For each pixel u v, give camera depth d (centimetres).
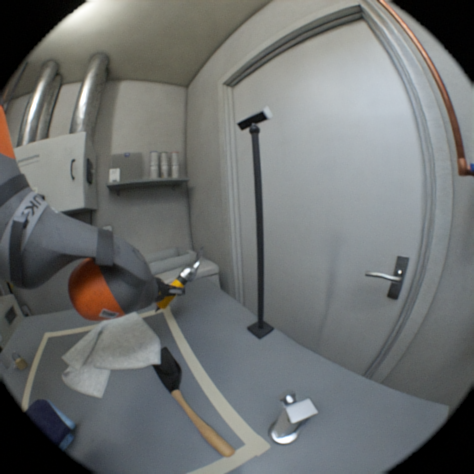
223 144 81.4
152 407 17.6
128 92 81.9
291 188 62.1
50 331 25.6
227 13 34.1
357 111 33.2
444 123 10.6
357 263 45.1
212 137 91.4
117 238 22.4
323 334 58.1
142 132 101.2
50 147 37.4
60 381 12.2
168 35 44.9
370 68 22.0
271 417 17.3
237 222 92.3
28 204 7.9
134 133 97.3
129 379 23.0
